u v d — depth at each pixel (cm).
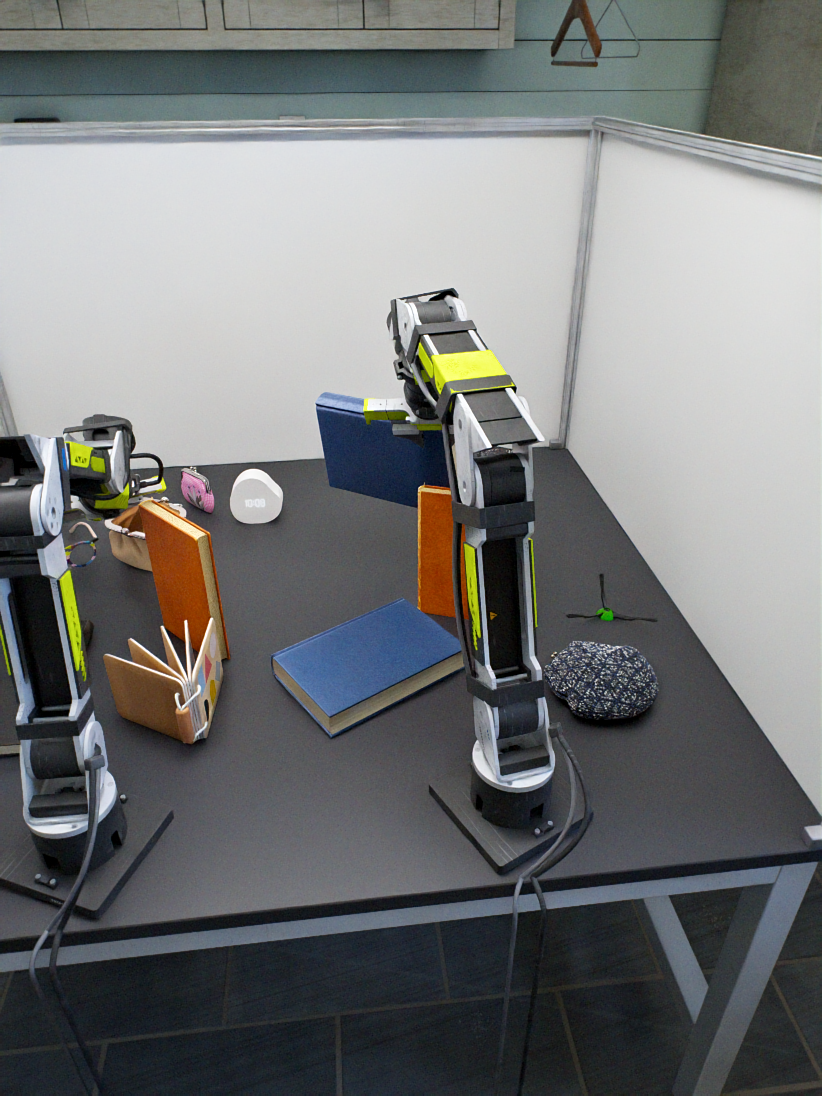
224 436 171.4
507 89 222.3
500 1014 142.6
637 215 133.9
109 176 142.6
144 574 137.5
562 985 147.1
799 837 90.7
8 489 74.3
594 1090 132.0
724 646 113.8
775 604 99.9
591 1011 142.9
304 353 164.0
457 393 81.2
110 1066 135.4
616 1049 137.4
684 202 116.8
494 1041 138.6
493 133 146.5
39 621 81.6
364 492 131.0
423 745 103.1
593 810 92.2
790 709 98.1
